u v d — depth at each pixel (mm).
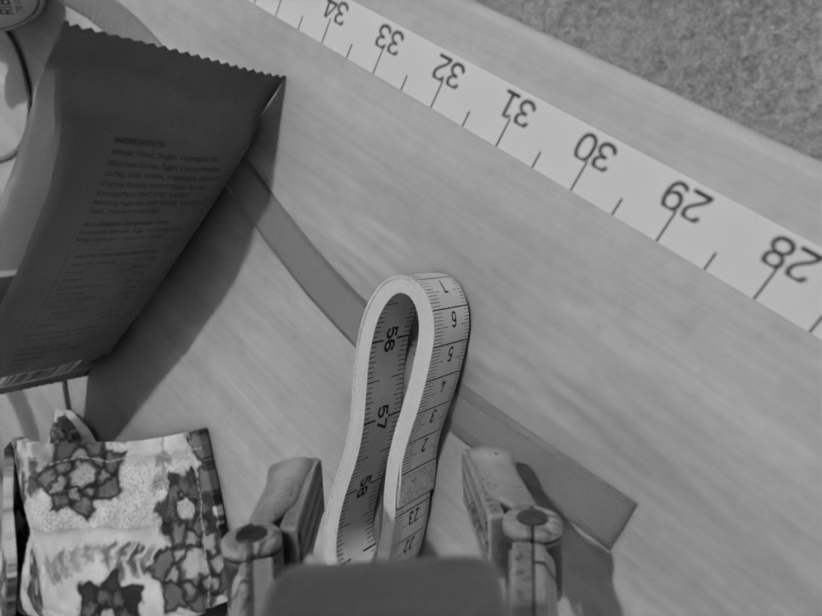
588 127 156
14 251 197
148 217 214
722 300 142
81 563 264
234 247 241
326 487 223
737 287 139
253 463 246
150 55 177
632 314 154
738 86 918
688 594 152
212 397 258
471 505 142
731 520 145
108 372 306
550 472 170
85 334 254
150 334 281
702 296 144
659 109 146
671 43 965
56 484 273
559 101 160
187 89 195
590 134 156
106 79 173
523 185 168
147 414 289
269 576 111
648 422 154
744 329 140
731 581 146
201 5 240
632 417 156
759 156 135
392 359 190
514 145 168
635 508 158
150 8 259
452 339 174
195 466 261
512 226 171
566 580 171
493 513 130
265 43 221
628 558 160
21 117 336
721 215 140
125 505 274
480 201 176
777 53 886
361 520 205
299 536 129
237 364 247
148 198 206
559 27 1068
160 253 237
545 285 167
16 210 189
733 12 913
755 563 143
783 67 883
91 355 276
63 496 272
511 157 169
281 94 218
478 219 177
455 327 174
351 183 203
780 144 134
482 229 176
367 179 199
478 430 183
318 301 216
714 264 142
